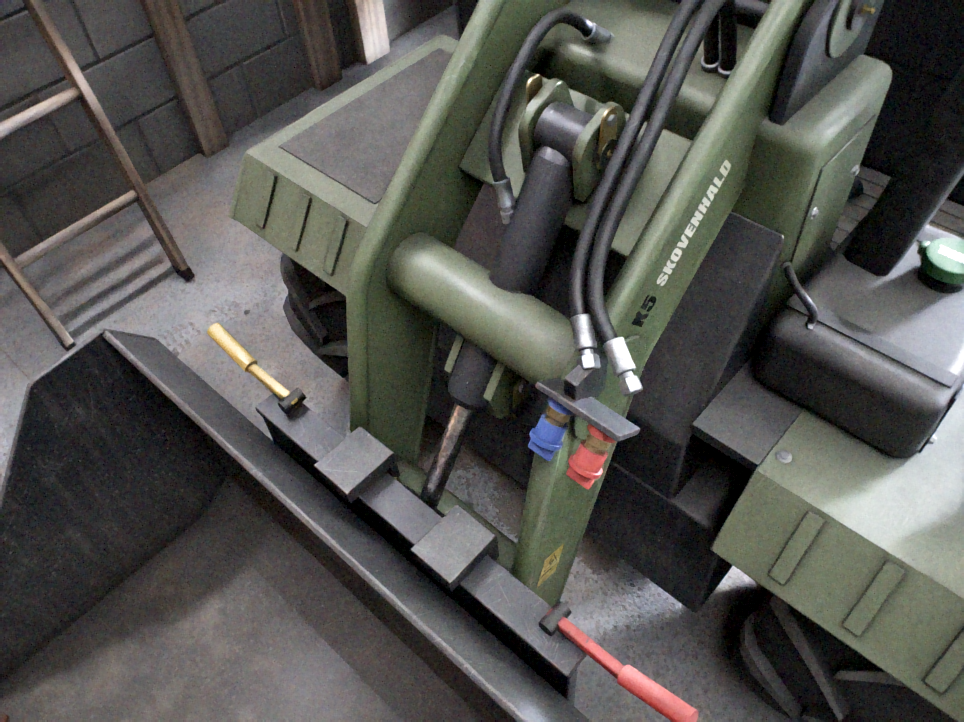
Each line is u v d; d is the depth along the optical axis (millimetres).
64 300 2214
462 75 948
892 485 942
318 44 2695
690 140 884
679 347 1029
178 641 1536
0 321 2177
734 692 1453
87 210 2423
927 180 887
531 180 912
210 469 1650
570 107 895
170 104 2453
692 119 902
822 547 932
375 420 1192
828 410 975
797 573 953
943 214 1492
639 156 786
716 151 793
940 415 887
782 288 1016
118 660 1519
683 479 1152
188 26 2369
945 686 868
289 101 2780
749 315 963
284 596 1577
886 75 897
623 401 961
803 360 953
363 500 1089
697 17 781
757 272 940
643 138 786
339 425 1886
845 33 829
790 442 988
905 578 883
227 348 1225
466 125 1003
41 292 2240
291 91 2769
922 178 890
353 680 1469
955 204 1516
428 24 3060
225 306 2161
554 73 1006
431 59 1604
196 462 1607
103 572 1566
